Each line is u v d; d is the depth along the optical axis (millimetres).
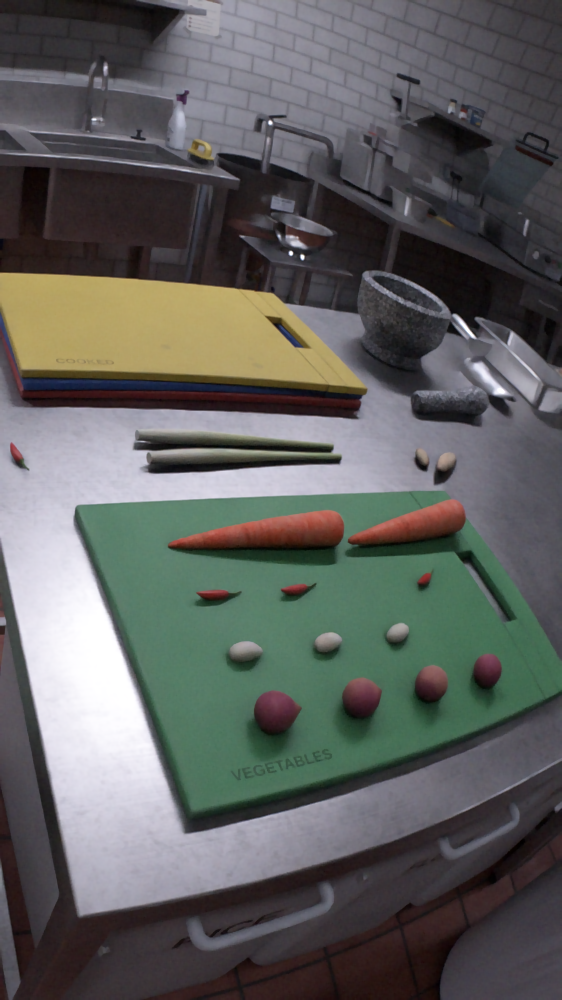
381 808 421
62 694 487
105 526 605
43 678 496
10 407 761
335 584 571
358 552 606
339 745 448
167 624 526
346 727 460
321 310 1109
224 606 544
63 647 519
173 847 403
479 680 483
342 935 993
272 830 412
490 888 1152
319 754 443
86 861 395
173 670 493
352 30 2058
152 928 629
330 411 827
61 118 2396
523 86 2185
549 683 490
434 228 2237
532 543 668
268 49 2188
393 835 404
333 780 429
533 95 2214
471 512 697
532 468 806
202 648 510
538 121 2303
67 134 2307
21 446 707
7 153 1883
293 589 552
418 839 419
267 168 2347
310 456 727
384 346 962
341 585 571
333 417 816
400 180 2283
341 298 3100
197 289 997
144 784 437
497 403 952
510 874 1168
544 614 577
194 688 482
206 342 851
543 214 2682
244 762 438
